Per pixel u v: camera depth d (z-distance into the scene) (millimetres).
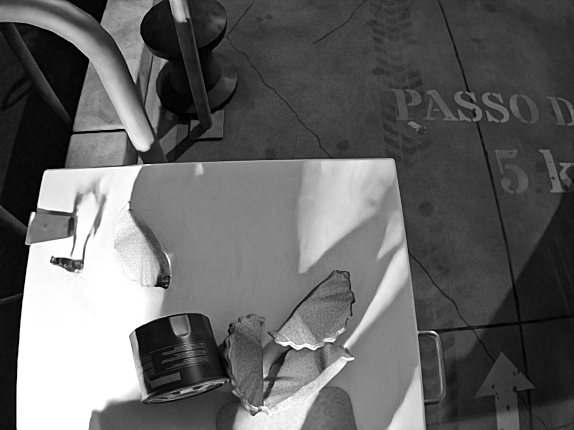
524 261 1178
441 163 1295
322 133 1325
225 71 1364
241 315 558
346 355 498
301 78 1406
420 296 1138
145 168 637
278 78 1404
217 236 598
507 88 1421
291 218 611
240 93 1374
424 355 1078
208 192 624
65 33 425
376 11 1542
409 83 1410
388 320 559
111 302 559
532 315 1118
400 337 550
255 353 512
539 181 1281
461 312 1122
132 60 1279
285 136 1318
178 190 624
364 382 528
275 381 509
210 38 1105
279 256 589
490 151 1317
